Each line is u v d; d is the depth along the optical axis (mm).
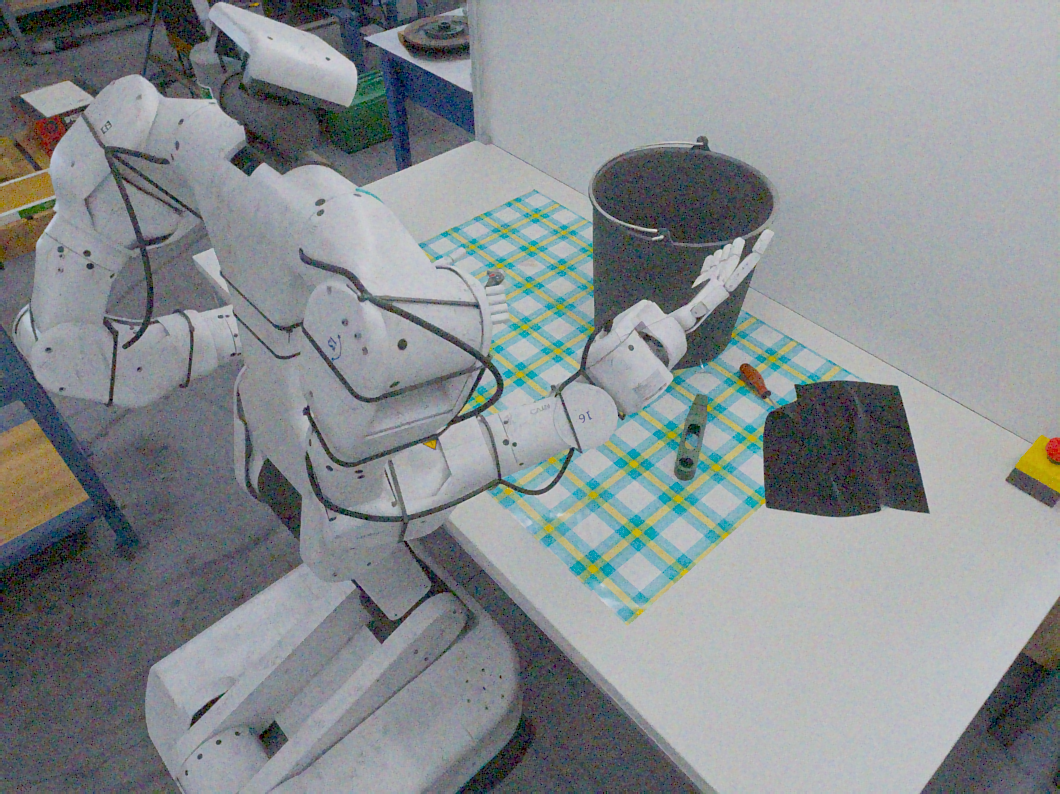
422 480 862
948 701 880
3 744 1644
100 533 2028
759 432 1175
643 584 990
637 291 1167
